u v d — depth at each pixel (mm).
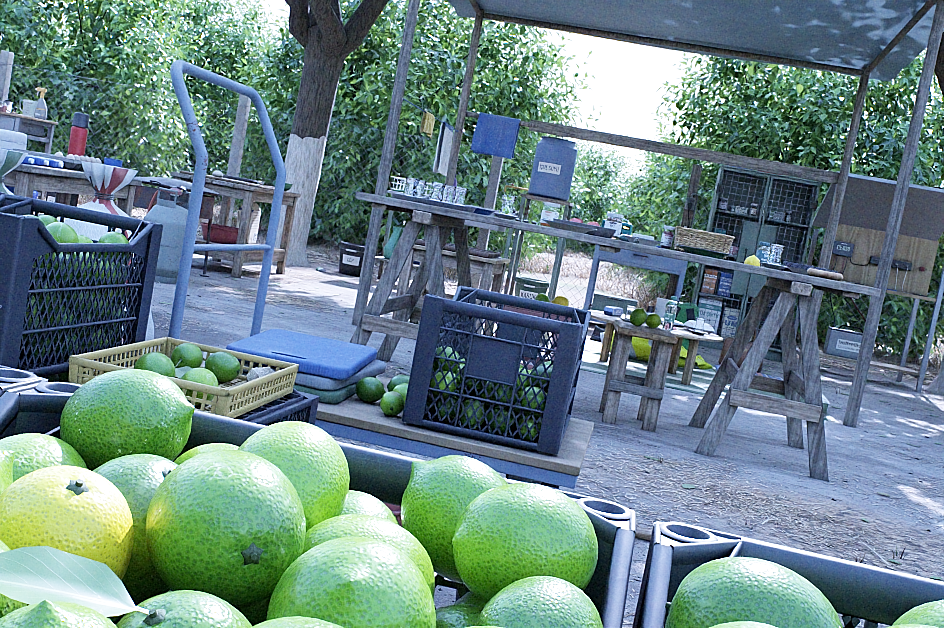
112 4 14074
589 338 7831
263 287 3013
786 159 11972
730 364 4491
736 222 9216
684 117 13302
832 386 7639
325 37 9125
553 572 497
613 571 536
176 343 2291
